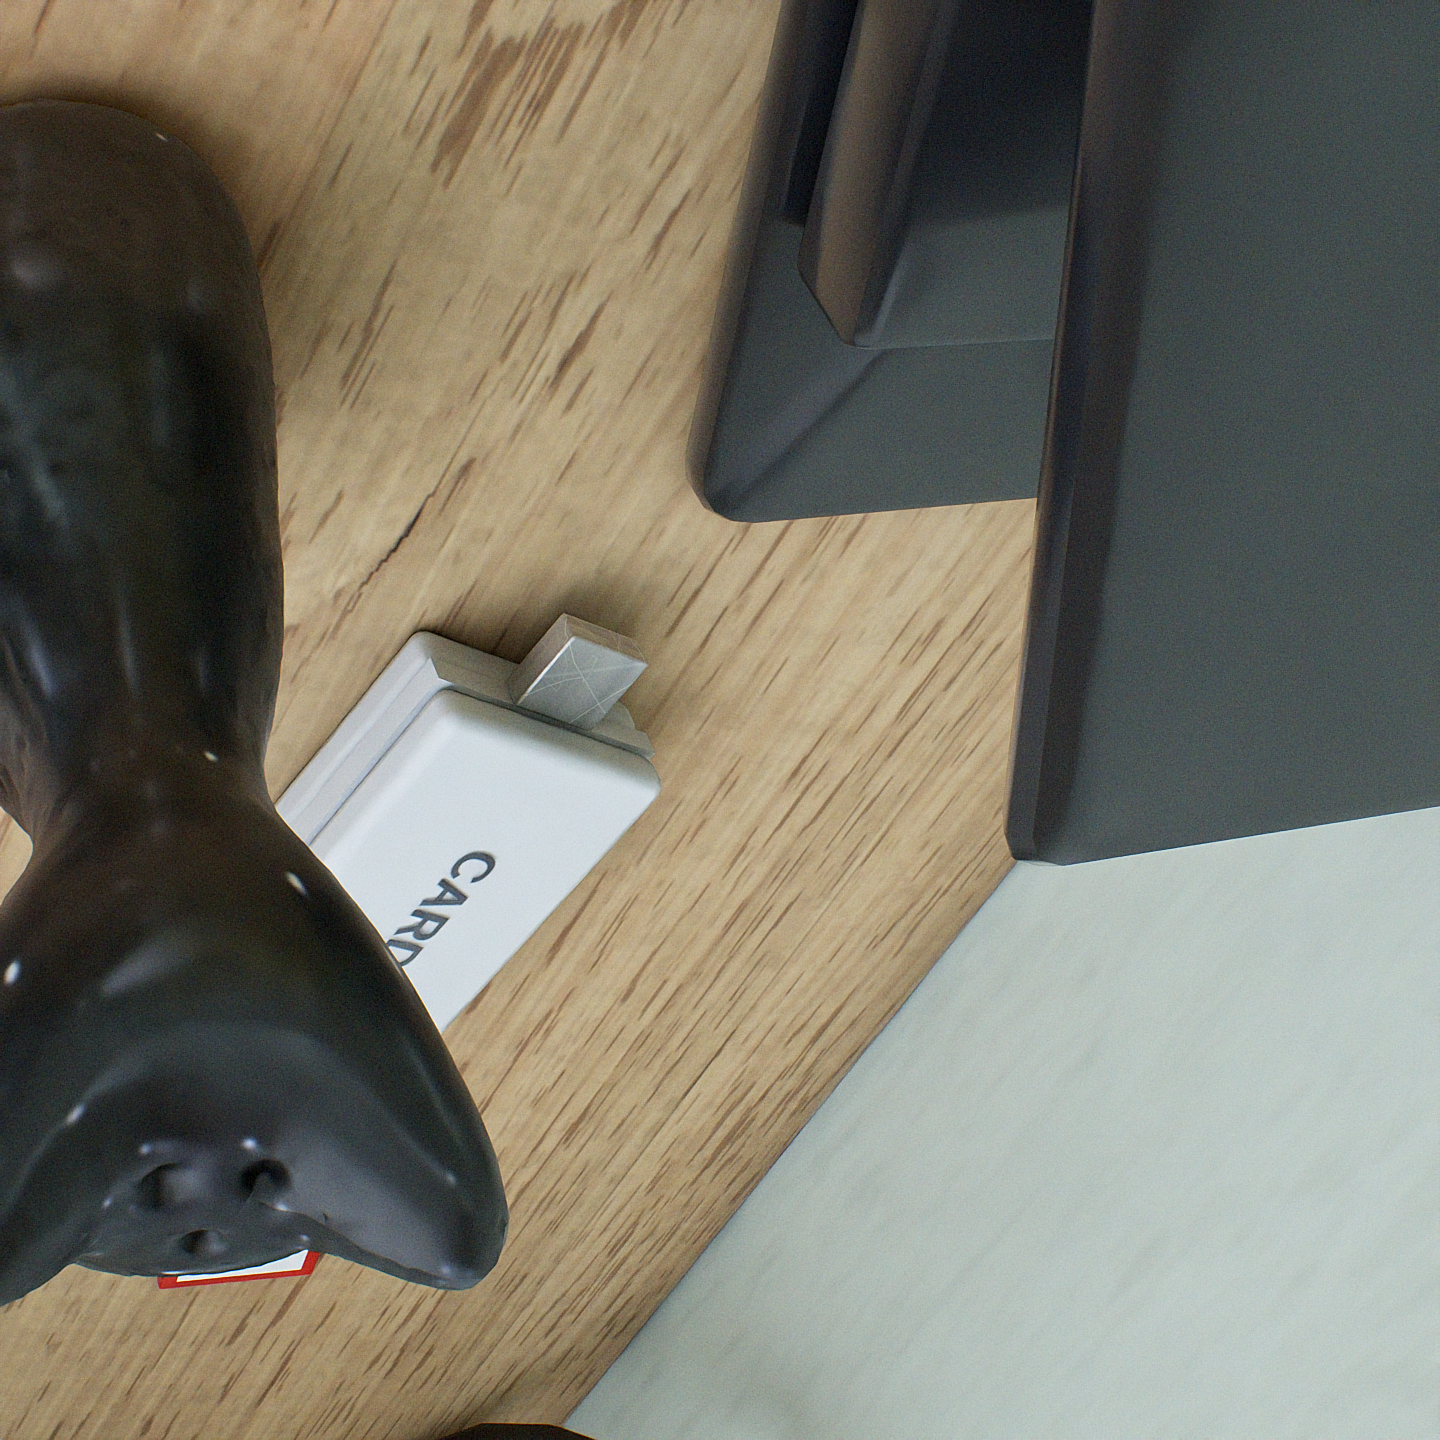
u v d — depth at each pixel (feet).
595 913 1.057
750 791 1.034
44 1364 1.157
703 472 0.861
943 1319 1.156
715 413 0.843
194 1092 0.493
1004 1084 1.146
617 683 0.903
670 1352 1.336
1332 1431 0.957
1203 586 0.684
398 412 0.819
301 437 0.812
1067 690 0.682
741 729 1.003
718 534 0.916
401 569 0.871
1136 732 0.697
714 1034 1.158
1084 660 0.678
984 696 1.045
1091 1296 1.078
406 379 0.810
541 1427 1.265
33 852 0.562
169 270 0.641
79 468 0.602
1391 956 0.969
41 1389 1.172
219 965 0.502
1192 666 0.695
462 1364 1.300
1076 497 0.658
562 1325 1.309
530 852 0.924
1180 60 0.612
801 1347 1.242
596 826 0.927
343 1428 1.305
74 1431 1.210
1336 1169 0.976
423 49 0.723
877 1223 1.207
